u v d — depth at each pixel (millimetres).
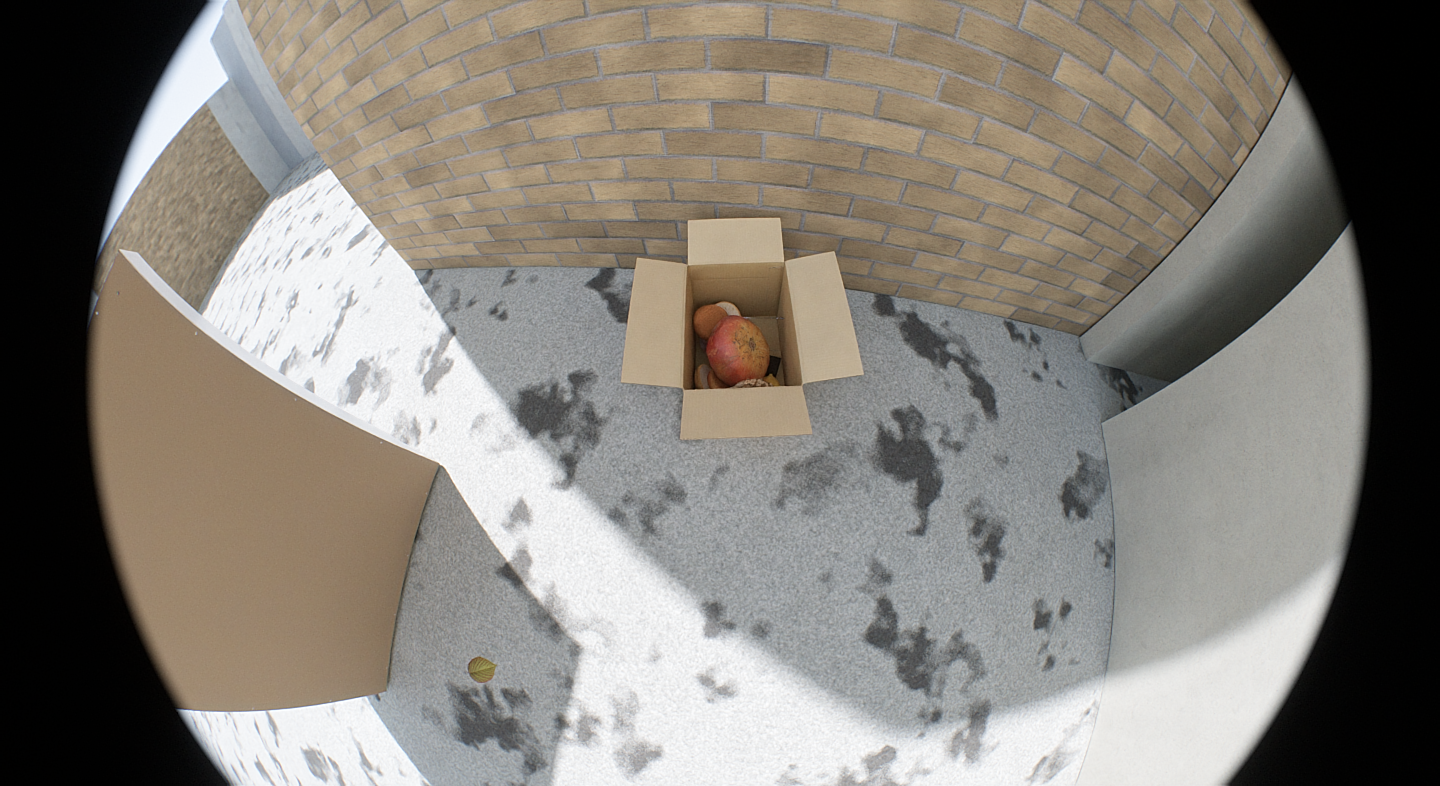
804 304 773
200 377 175
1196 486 427
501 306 1114
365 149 648
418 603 693
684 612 729
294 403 400
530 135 702
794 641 694
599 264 1145
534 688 627
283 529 351
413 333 1087
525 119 659
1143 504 616
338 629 440
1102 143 434
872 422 915
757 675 661
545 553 783
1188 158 309
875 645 677
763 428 631
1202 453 426
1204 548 342
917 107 549
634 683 651
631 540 802
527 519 818
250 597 219
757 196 838
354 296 1216
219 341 223
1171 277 554
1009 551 742
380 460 645
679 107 640
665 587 755
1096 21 223
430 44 428
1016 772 430
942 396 940
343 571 500
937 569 744
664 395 961
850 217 848
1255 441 244
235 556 212
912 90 519
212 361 201
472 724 553
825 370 700
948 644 657
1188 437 486
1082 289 826
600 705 621
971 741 519
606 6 433
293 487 392
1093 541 713
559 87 591
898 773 508
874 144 651
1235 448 310
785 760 557
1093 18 222
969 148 592
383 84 479
